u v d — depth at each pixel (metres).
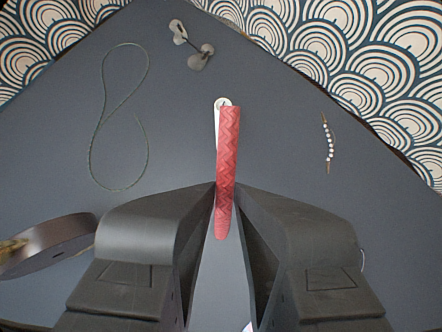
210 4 0.494
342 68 0.398
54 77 0.464
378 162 0.442
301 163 0.434
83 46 0.486
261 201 0.074
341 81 0.422
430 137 0.366
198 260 0.083
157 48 0.487
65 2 0.406
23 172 0.410
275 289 0.052
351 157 0.442
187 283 0.072
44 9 0.389
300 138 0.446
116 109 0.446
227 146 0.099
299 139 0.446
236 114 0.096
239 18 0.486
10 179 0.405
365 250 0.398
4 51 0.378
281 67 0.485
